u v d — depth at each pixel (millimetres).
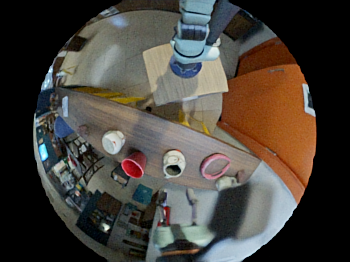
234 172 434
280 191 140
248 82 556
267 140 419
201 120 1372
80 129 327
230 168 422
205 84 414
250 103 604
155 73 405
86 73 1027
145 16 536
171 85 428
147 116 347
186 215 769
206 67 377
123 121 358
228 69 1031
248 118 666
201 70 387
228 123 1096
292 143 161
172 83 423
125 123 361
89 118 359
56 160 1044
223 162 408
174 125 355
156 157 412
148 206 1814
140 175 348
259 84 418
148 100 1301
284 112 224
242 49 720
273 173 264
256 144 513
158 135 373
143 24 682
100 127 375
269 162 327
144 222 1295
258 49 363
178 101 1165
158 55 363
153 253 364
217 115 1326
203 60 242
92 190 3023
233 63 969
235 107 886
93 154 1718
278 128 300
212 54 212
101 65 1018
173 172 362
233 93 879
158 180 1885
